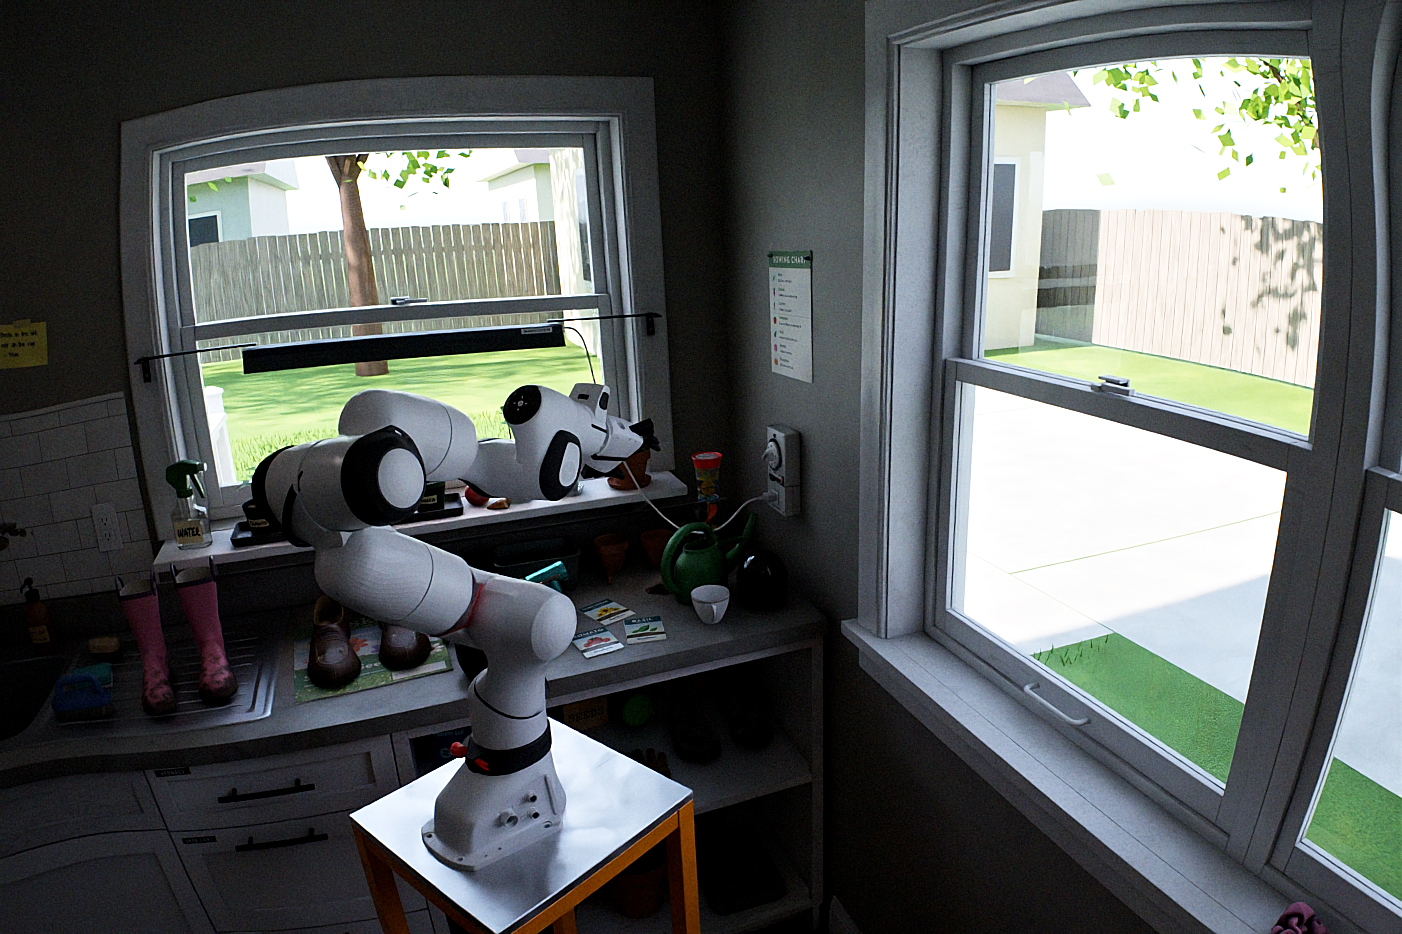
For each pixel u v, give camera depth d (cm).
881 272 153.6
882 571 168.6
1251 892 99.9
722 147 216.9
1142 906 111.9
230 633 192.1
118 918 149.1
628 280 217.8
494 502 206.0
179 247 187.4
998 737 139.6
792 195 184.7
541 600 118.5
